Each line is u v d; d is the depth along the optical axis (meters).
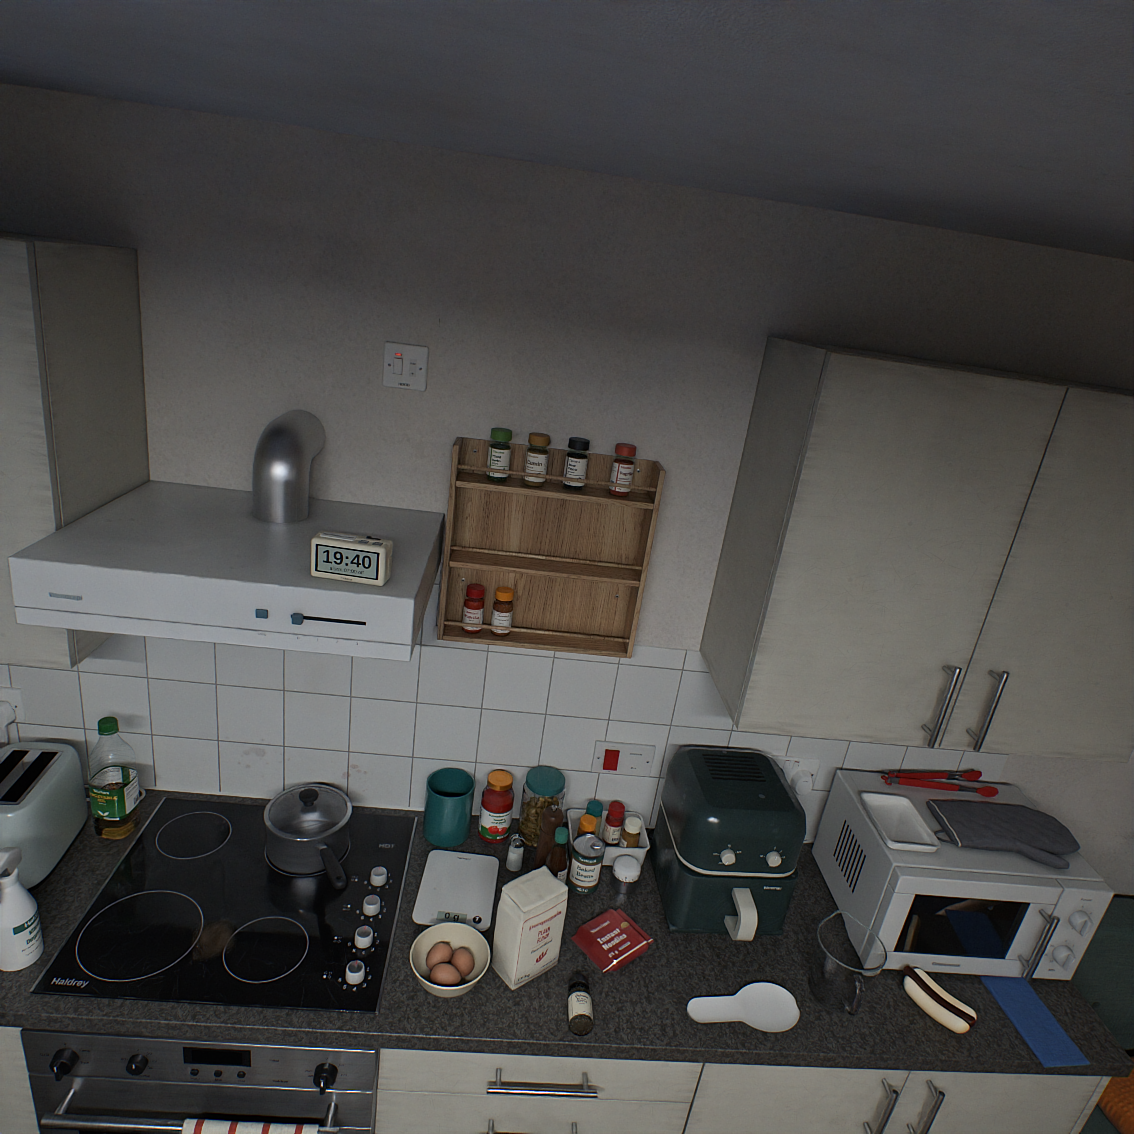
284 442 1.366
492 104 0.942
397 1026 1.303
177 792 1.775
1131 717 1.456
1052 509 1.290
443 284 1.420
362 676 1.699
